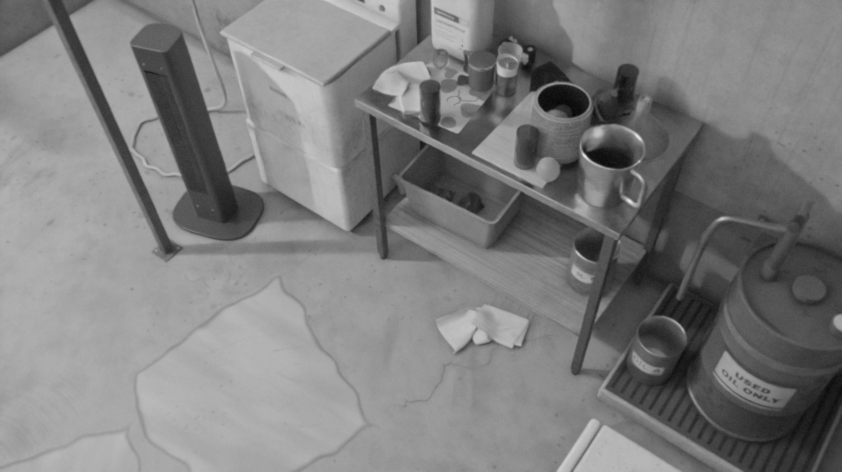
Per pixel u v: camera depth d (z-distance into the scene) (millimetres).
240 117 3648
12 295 3042
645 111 2218
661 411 2600
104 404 2742
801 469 2467
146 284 3061
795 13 1988
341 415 2697
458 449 2611
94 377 2810
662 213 2659
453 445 2621
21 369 2837
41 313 2987
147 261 3132
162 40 2568
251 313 2966
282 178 3195
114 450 2635
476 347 2854
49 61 3935
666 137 2293
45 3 2229
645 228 2861
